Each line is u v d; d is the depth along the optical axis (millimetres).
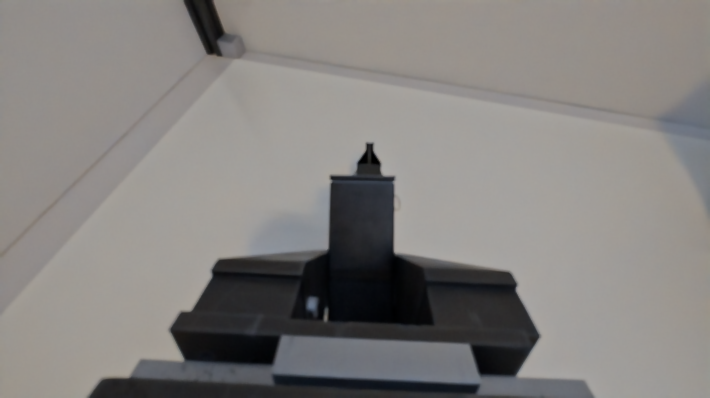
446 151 362
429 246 292
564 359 237
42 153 303
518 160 354
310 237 299
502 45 375
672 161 352
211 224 308
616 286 269
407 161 354
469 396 53
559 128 384
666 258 284
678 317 254
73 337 248
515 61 386
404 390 57
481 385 60
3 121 269
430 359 59
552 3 326
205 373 60
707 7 292
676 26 311
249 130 385
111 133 367
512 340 63
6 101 268
